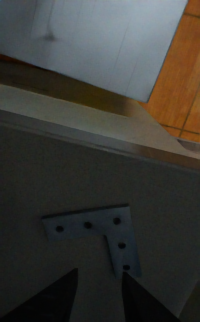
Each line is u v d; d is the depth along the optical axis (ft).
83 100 1.179
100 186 0.499
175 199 0.499
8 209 0.535
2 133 0.471
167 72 2.978
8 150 0.484
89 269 0.583
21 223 0.546
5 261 0.591
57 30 0.838
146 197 0.502
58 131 0.492
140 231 0.533
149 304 0.295
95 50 0.853
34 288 0.618
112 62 0.863
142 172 0.482
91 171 0.488
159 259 0.558
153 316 0.271
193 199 0.496
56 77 2.175
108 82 0.888
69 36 0.842
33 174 0.500
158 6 0.792
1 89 0.901
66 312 0.330
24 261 0.587
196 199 0.495
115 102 1.442
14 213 0.538
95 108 1.033
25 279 0.609
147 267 0.569
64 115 0.745
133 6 0.796
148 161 0.473
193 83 3.004
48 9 0.816
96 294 0.611
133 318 0.302
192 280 0.574
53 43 0.853
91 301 0.622
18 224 0.548
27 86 1.142
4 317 0.256
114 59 0.859
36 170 0.496
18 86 1.079
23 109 0.685
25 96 0.887
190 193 0.491
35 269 0.594
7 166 0.497
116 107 1.234
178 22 0.804
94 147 0.471
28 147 0.478
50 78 1.912
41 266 0.589
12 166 0.496
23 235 0.558
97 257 0.568
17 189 0.515
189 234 0.527
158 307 0.289
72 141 0.469
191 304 1.086
